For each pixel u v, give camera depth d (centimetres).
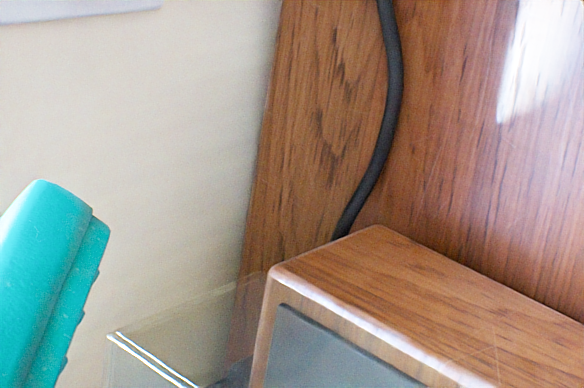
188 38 41.5
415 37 38.6
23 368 9.4
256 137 47.6
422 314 33.4
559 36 34.8
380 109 40.4
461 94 37.8
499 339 32.7
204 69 43.0
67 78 37.4
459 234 39.2
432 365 31.2
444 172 39.1
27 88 36.1
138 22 39.0
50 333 10.2
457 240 39.3
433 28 38.0
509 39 36.1
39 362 9.8
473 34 36.9
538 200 36.7
